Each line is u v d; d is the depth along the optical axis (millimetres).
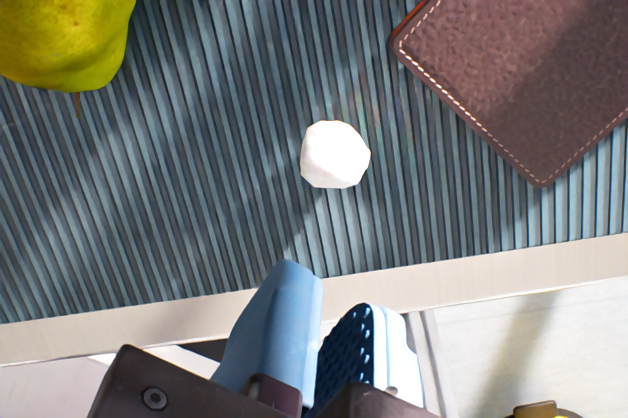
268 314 148
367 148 276
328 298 316
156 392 108
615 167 279
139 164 279
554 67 248
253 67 260
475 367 1434
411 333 742
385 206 288
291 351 141
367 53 257
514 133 261
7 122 270
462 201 287
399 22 251
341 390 103
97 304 313
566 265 307
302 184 283
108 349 331
